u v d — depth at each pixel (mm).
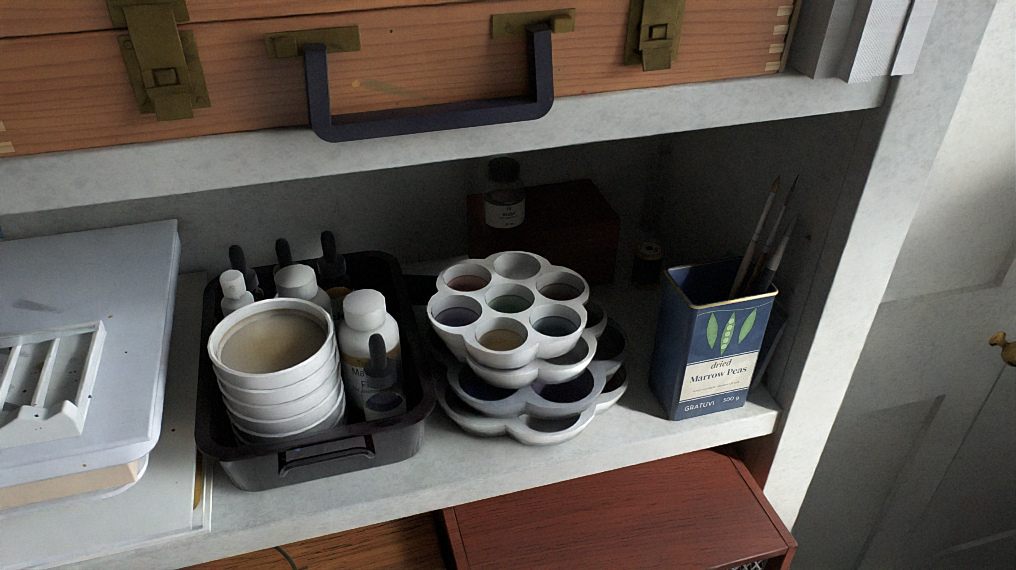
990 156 893
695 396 611
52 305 587
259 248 747
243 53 352
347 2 351
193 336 648
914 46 432
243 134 372
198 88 355
